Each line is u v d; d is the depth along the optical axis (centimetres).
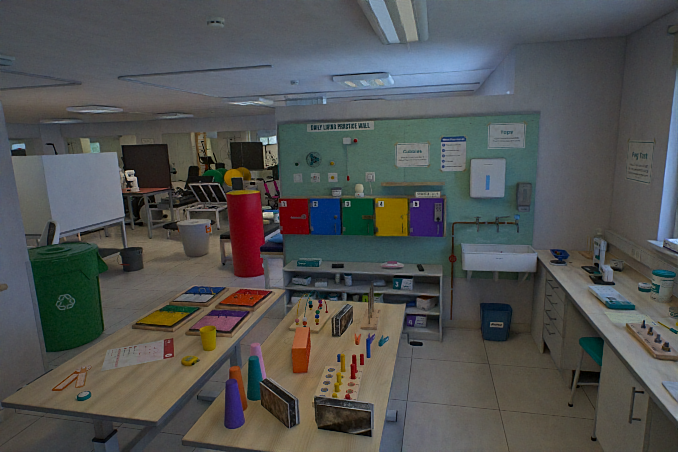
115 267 648.3
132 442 194.3
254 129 1134.0
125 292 535.1
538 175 365.5
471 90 683.1
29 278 305.7
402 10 225.6
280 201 397.8
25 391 176.2
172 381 180.1
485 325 375.7
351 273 397.2
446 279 400.1
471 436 258.4
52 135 1231.1
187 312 246.0
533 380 315.1
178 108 853.0
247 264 574.6
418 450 248.3
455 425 268.7
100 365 195.3
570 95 348.7
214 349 207.1
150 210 947.5
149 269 631.9
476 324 401.1
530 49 348.6
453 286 399.9
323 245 417.0
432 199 367.2
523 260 347.9
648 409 177.5
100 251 653.4
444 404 290.2
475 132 367.1
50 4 218.9
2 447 262.1
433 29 294.5
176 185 1219.9
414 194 388.4
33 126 1190.1
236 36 296.3
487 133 365.1
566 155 357.9
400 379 322.1
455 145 372.5
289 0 224.6
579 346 295.7
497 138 364.1
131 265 621.9
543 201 368.6
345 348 216.5
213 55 356.9
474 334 391.3
